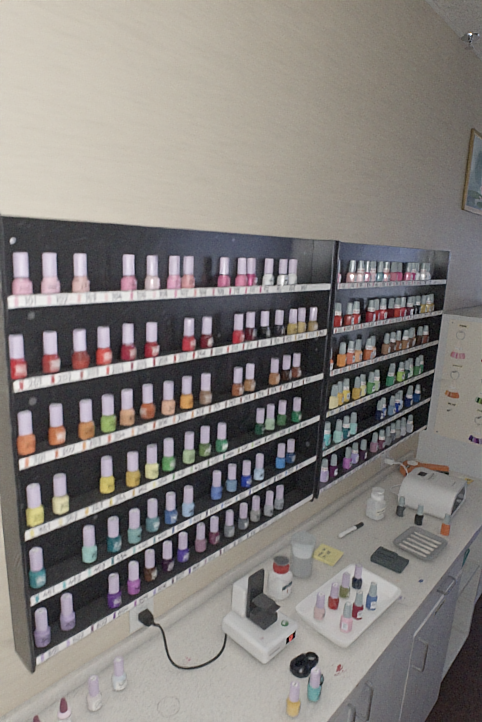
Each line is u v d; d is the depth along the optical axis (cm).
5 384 73.8
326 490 173.8
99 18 80.4
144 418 101.2
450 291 232.1
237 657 112.3
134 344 98.1
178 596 123.7
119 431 90.8
